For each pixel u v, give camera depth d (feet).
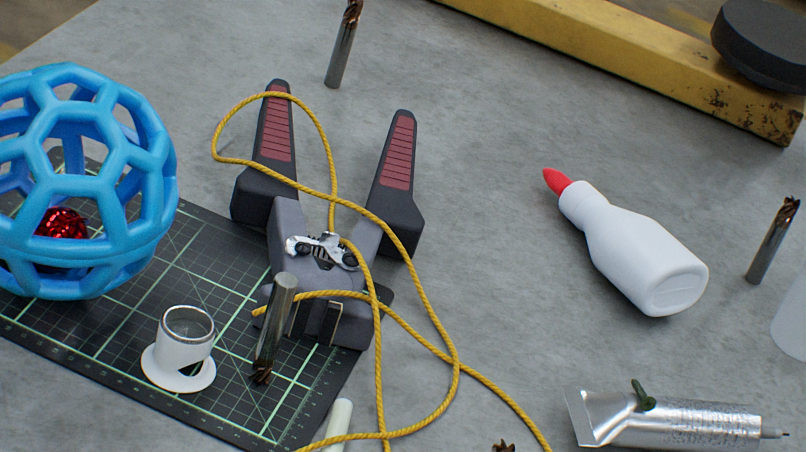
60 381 2.420
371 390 2.627
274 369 2.589
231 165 3.074
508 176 3.346
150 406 2.430
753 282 3.265
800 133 3.969
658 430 2.638
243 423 2.457
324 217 3.016
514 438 2.629
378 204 2.933
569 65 3.889
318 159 3.184
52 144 2.955
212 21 3.546
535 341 2.878
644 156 3.603
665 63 3.818
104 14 3.434
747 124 3.833
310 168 3.147
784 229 3.173
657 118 3.788
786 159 3.817
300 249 2.711
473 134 3.454
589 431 2.616
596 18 3.853
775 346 3.096
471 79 3.670
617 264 3.019
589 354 2.892
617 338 2.961
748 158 3.757
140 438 2.369
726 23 3.707
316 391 2.573
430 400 2.650
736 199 3.563
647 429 2.632
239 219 2.895
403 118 3.228
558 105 3.689
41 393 2.384
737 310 3.167
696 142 3.743
